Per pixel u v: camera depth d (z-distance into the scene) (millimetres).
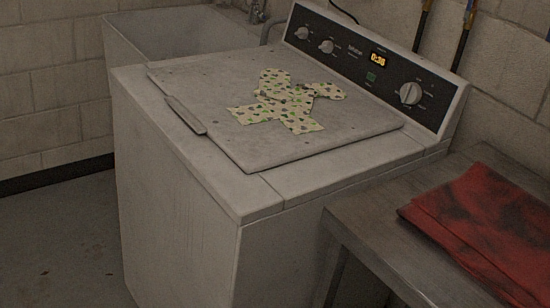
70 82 2037
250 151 999
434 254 863
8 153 2024
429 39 1336
